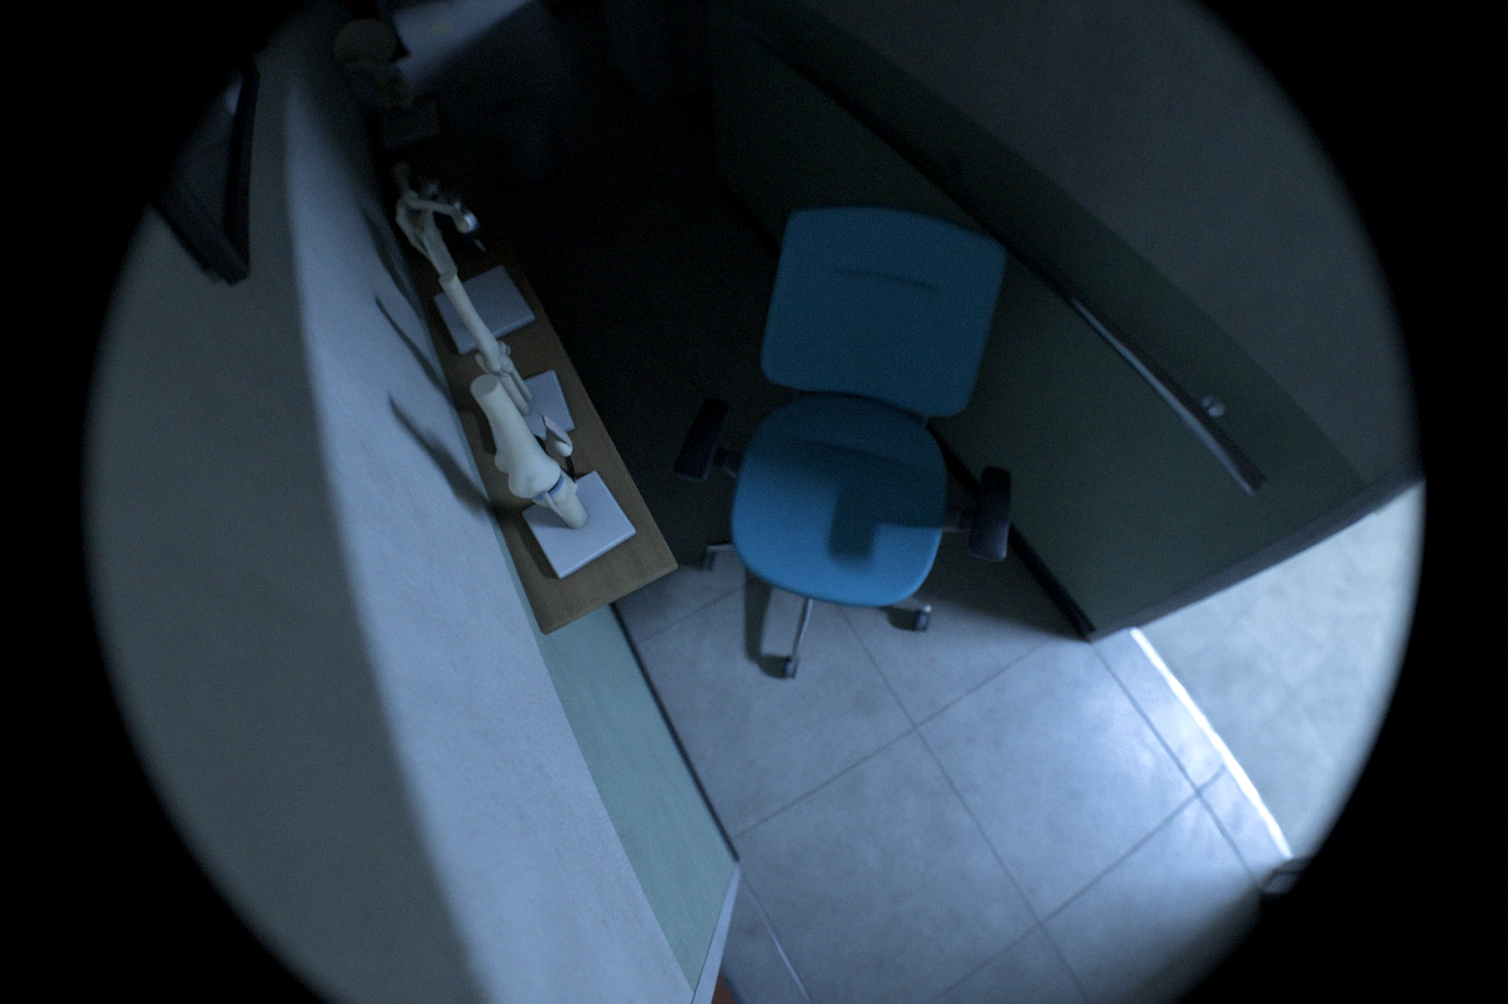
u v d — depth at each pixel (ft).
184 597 0.648
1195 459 3.573
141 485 0.642
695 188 8.677
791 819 4.910
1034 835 4.779
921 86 4.164
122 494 0.596
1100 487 4.503
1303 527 3.036
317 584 0.991
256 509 0.903
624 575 2.580
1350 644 5.362
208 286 1.012
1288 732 5.021
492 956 0.892
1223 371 3.128
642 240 8.167
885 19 4.103
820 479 4.406
